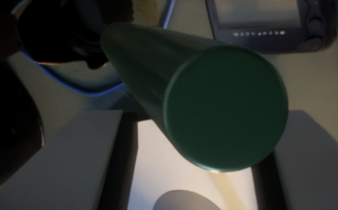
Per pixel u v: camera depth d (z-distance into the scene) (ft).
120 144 0.295
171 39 0.289
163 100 0.225
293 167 0.263
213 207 1.810
